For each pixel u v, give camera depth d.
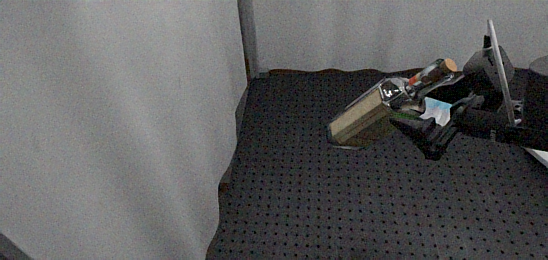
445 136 0.551
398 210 0.942
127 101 0.492
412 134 0.595
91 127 0.434
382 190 0.983
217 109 0.927
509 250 0.864
